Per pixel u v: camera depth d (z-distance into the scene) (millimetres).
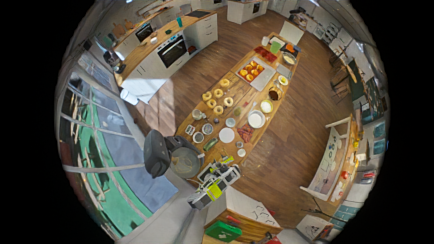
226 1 3328
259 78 1056
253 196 1450
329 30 2343
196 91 2023
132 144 1676
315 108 1954
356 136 776
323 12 1690
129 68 1145
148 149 395
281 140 1754
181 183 1384
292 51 1206
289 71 1094
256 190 1487
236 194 1228
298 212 1198
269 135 1784
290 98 2010
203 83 2077
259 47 1198
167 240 271
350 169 634
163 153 402
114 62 902
